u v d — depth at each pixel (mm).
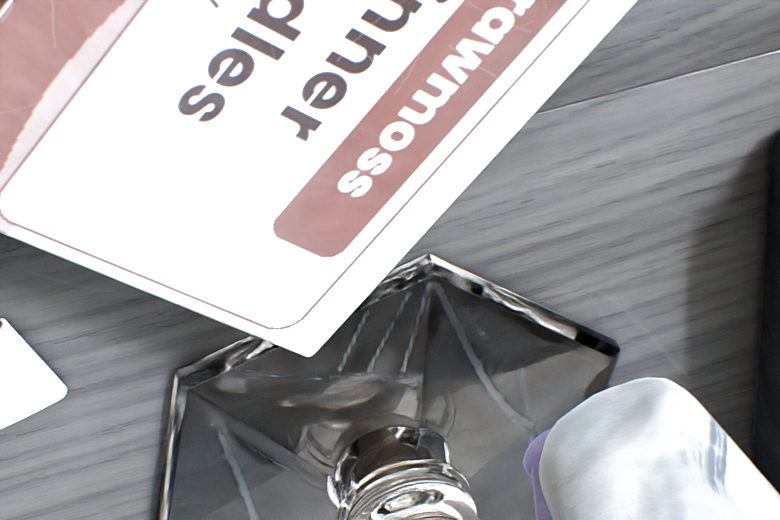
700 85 389
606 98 385
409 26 328
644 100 388
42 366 394
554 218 404
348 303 370
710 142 400
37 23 310
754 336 446
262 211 349
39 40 312
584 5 334
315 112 336
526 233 405
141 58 319
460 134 347
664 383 131
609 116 389
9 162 328
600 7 335
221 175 341
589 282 420
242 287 360
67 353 397
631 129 392
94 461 421
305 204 350
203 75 325
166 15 315
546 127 387
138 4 312
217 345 406
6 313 386
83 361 400
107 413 412
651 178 403
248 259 356
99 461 422
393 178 351
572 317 427
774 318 428
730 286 432
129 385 408
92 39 315
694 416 128
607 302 426
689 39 380
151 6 313
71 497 427
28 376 394
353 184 350
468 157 352
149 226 345
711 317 438
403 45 331
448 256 405
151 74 322
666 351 442
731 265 428
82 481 425
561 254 412
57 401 406
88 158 331
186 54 321
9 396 396
